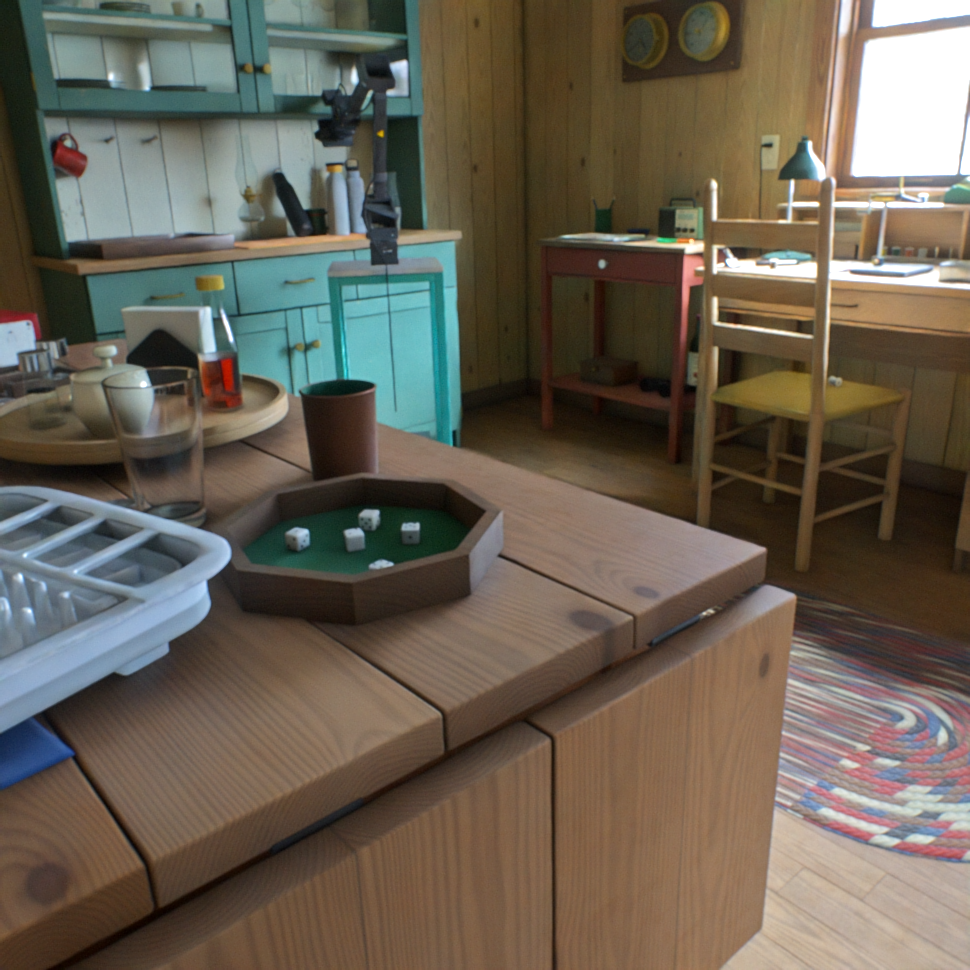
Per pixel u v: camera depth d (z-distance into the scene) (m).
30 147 2.586
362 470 0.963
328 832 0.505
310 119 3.259
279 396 1.169
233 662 0.620
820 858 1.431
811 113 2.978
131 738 0.539
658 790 0.688
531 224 4.132
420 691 0.579
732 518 2.808
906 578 2.369
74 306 2.639
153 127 2.944
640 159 3.574
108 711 0.568
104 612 0.540
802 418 2.316
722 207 3.343
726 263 2.738
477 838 0.556
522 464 3.389
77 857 0.446
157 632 0.582
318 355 3.054
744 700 0.746
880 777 1.604
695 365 3.437
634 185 3.628
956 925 1.298
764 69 3.084
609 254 3.317
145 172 2.962
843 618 2.162
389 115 3.200
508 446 3.615
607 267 3.339
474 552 0.709
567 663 0.625
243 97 2.820
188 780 0.500
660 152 3.493
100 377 1.012
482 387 4.229
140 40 2.855
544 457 3.463
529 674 0.601
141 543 0.651
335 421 0.933
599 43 3.588
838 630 2.108
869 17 2.895
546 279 3.600
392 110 3.181
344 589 0.657
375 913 0.511
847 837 1.472
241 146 3.158
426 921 0.543
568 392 4.205
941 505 2.856
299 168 3.317
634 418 3.927
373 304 3.150
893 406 3.028
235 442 1.139
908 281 2.320
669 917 0.752
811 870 1.408
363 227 3.370
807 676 1.925
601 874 0.663
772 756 0.808
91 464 1.070
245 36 2.778
